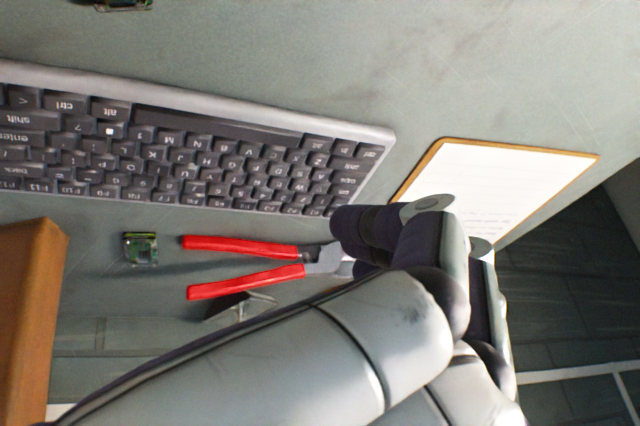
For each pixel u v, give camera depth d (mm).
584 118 449
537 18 333
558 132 463
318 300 71
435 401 69
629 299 1394
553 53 366
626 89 419
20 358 372
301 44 322
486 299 97
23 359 375
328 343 63
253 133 364
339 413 62
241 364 61
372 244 122
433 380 71
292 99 365
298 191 439
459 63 361
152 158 367
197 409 57
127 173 380
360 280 73
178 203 431
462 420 69
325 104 376
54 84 301
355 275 163
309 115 377
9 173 351
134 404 58
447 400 70
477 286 102
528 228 655
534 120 440
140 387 60
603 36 357
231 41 311
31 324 395
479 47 350
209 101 340
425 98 389
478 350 83
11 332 380
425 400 69
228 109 346
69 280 569
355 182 443
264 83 347
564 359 1104
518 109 422
